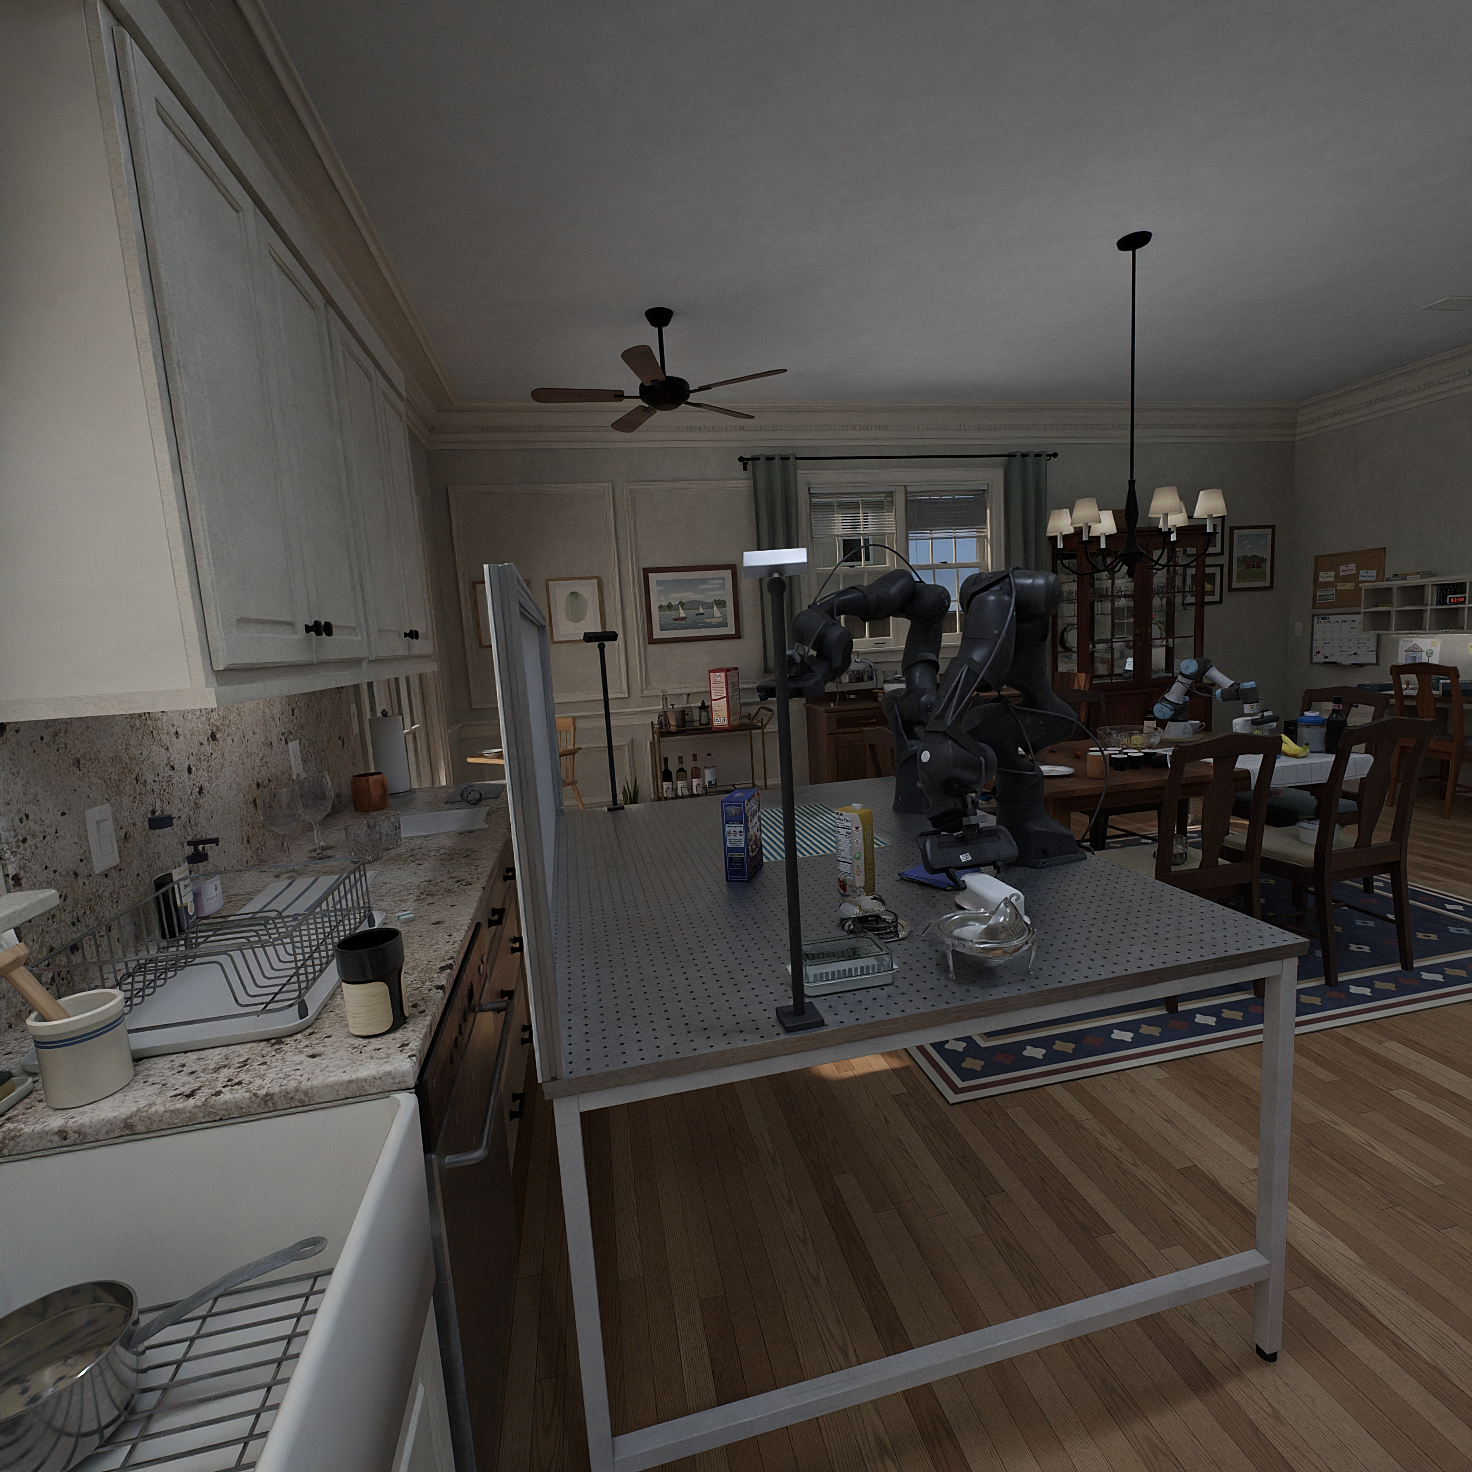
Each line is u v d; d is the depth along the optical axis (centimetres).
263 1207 91.4
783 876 182.3
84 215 105.4
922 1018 114.5
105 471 109.5
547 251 300.7
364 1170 93.5
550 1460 133.1
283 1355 81.8
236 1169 90.3
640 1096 106.5
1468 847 422.4
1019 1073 237.0
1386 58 221.6
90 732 134.1
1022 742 177.6
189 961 122.9
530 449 507.7
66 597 110.4
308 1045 100.6
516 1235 166.2
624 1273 171.6
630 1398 143.1
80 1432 71.2
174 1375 80.4
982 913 133.4
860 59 209.4
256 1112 90.6
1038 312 390.5
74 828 127.8
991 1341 127.3
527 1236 184.2
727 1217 186.3
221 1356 84.3
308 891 166.4
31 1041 106.5
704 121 230.7
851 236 303.5
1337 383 552.0
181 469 114.1
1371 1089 219.8
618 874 191.9
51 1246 87.0
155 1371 83.0
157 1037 104.5
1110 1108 218.5
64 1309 81.5
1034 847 178.1
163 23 116.7
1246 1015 262.5
